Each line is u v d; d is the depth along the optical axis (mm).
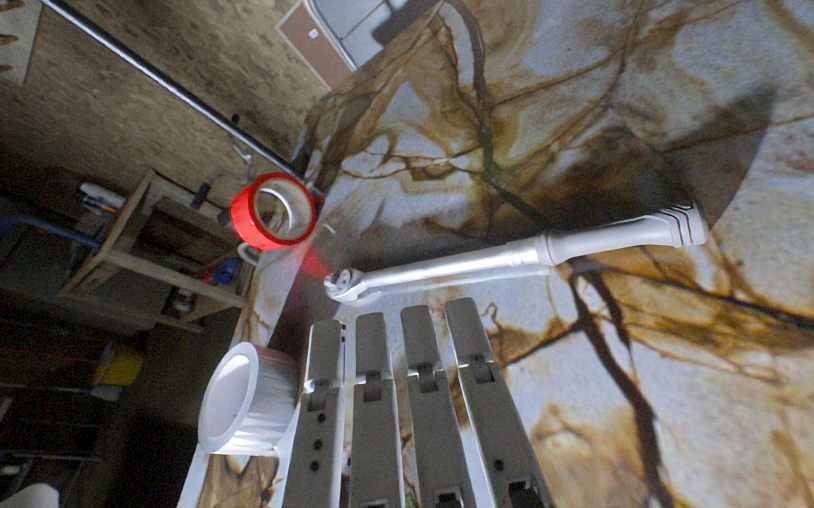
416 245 331
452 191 331
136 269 1678
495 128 331
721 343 163
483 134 339
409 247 336
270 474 322
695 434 155
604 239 201
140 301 3316
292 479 100
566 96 291
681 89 229
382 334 140
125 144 1669
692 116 217
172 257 2597
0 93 1462
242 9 1095
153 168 1809
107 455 2768
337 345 140
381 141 469
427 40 515
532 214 262
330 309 375
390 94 515
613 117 253
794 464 134
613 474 167
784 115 186
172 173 1832
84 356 3438
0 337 3044
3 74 1343
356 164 486
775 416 142
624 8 293
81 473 2978
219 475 372
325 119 651
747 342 157
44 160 1823
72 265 2079
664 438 161
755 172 183
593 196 236
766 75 200
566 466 180
